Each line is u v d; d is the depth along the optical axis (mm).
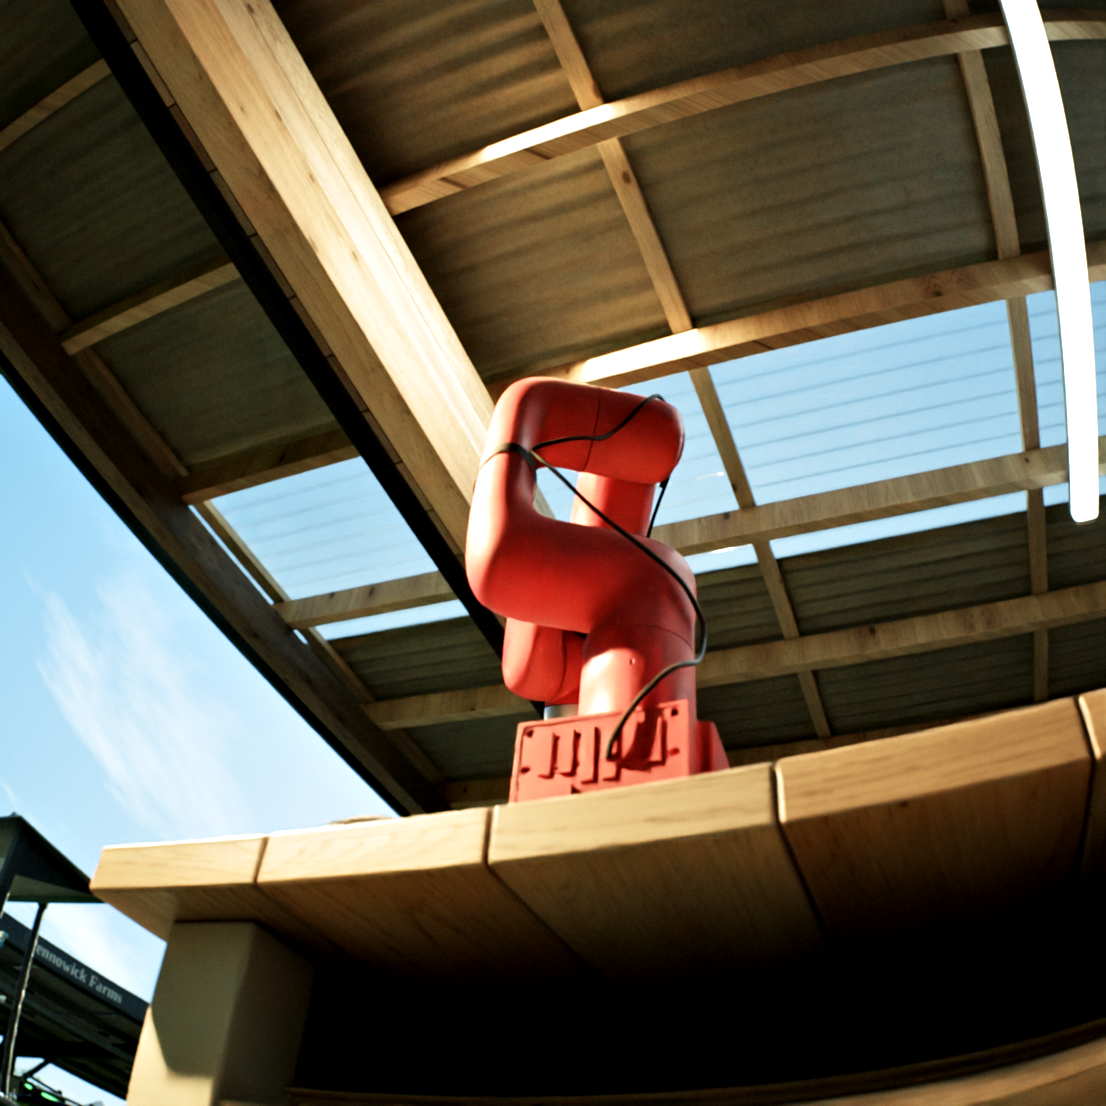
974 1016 583
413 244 2308
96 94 2050
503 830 448
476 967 538
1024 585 2866
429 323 2150
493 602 695
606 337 2441
